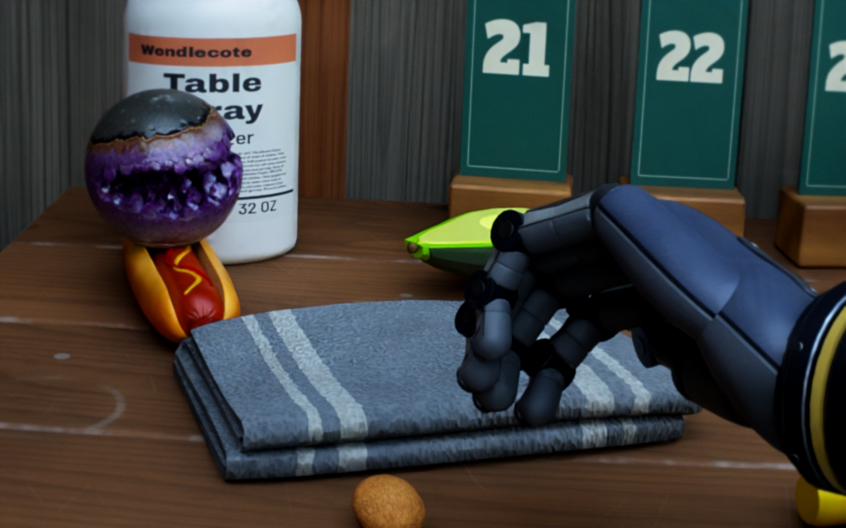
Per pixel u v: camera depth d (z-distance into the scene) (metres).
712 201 0.906
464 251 0.799
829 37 0.897
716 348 0.433
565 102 0.913
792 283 0.443
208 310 0.721
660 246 0.454
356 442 0.610
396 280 0.857
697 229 0.471
